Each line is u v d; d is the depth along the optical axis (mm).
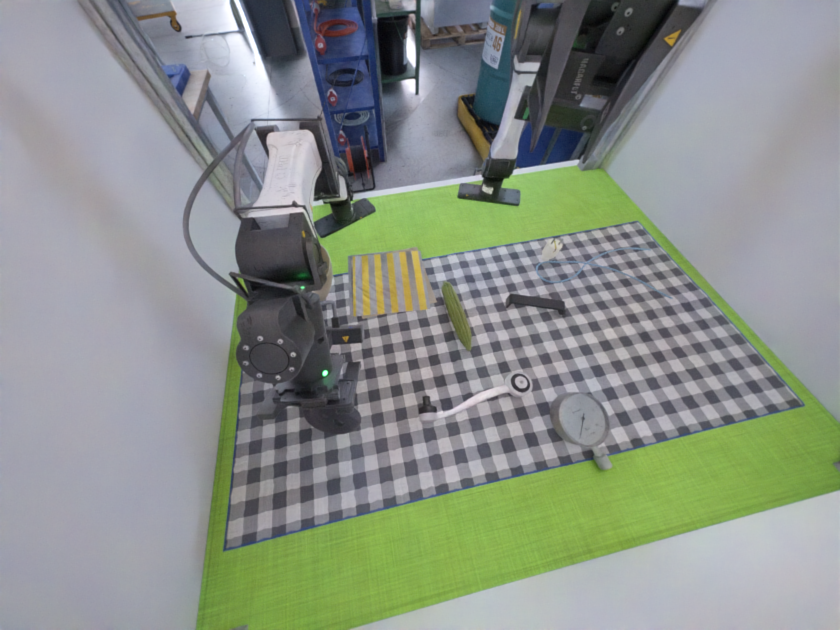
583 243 749
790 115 508
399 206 837
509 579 422
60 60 367
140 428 376
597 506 464
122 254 400
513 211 817
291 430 530
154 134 513
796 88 496
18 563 244
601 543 441
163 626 357
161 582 365
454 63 3053
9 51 312
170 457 414
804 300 534
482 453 505
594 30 264
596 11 254
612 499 469
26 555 249
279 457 508
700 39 611
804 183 507
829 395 526
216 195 688
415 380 573
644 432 518
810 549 343
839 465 481
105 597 302
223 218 700
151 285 439
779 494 469
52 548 267
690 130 658
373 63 1631
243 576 429
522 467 493
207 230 621
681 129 675
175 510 405
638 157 789
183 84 1138
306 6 1993
